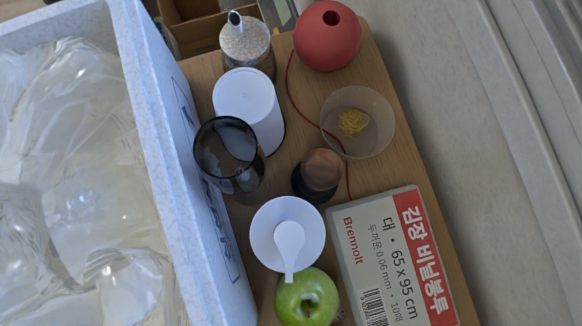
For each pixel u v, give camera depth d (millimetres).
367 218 451
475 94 372
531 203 319
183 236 263
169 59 395
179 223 264
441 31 396
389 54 548
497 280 429
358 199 464
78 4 293
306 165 382
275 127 417
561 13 270
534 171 303
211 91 511
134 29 298
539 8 282
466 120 402
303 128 504
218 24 1037
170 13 1082
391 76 565
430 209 488
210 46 1145
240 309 331
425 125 504
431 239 449
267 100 370
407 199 457
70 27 310
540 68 276
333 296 395
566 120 266
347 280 442
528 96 294
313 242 346
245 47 412
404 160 500
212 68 518
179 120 339
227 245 384
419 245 448
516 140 315
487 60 322
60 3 293
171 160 277
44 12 291
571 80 252
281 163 494
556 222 293
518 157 319
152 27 346
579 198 273
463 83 387
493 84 324
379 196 462
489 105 354
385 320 430
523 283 378
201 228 281
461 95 397
